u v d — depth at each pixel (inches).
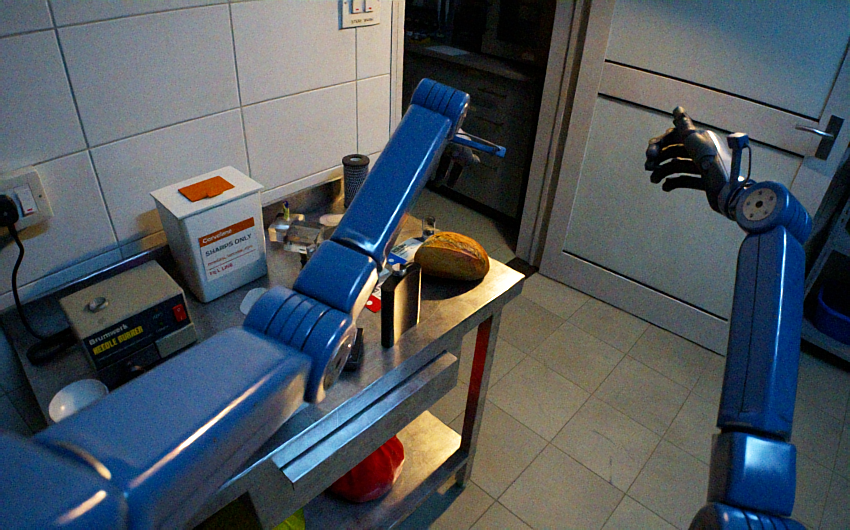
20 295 30.92
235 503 38.69
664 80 67.87
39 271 31.35
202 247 33.12
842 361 81.21
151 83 31.96
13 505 7.89
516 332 83.60
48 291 31.80
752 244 23.74
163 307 29.15
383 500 49.72
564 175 84.69
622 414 70.41
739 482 18.94
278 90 39.81
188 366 15.35
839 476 61.67
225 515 38.49
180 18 31.37
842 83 54.25
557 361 78.60
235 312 35.15
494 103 97.71
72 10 26.30
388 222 26.01
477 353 46.40
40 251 30.89
